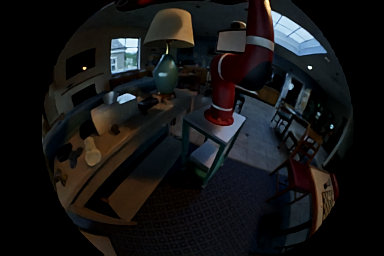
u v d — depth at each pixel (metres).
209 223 0.574
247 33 0.181
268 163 1.187
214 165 0.571
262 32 0.140
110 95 0.284
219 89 0.479
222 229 0.519
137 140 0.374
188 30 0.343
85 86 1.129
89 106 0.291
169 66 0.487
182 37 0.343
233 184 0.927
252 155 1.306
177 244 0.367
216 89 0.488
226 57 0.305
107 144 0.235
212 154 0.859
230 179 0.978
